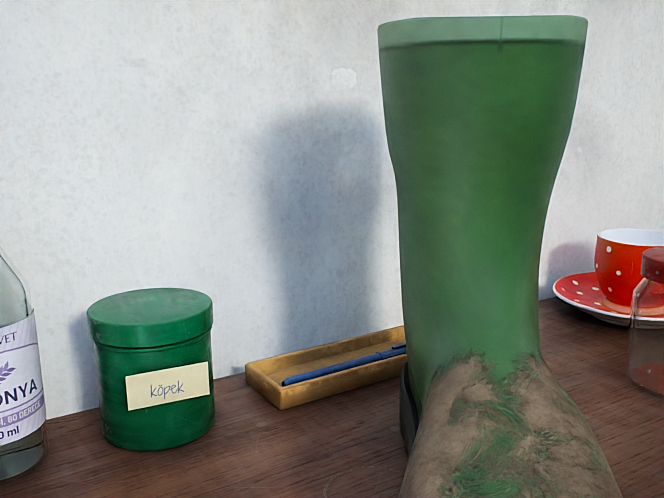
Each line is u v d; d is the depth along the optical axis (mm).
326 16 534
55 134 448
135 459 420
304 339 584
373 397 500
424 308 381
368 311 615
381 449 429
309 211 562
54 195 455
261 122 523
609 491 278
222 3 489
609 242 643
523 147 342
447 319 360
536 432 294
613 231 693
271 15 510
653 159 792
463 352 338
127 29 458
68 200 460
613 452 423
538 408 304
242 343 553
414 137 357
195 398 436
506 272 358
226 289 536
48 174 450
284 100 530
